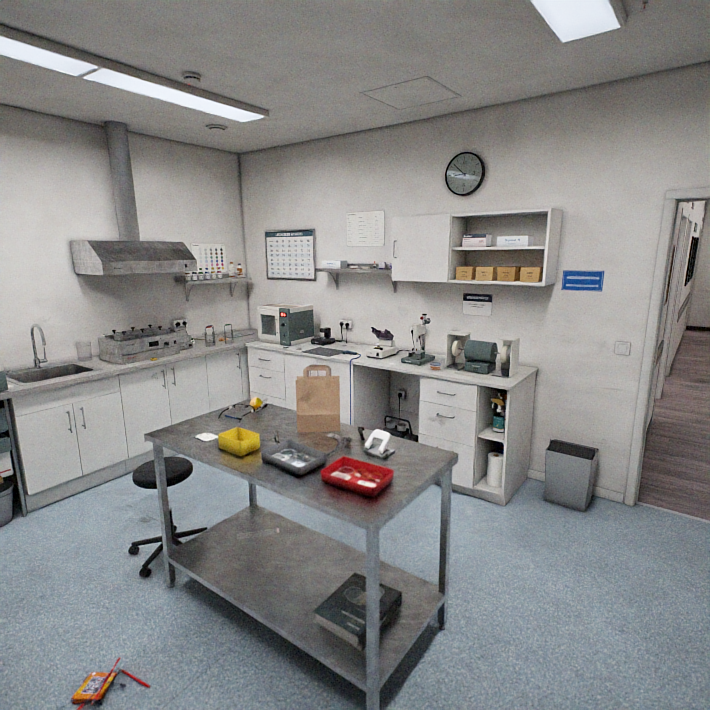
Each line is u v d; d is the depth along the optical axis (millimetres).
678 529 3116
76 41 2376
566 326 3427
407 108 3471
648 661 2146
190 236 4721
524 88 3095
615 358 3280
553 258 3274
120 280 4218
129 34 2291
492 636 2269
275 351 4406
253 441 2171
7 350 3612
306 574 2399
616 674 2081
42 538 3083
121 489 3680
